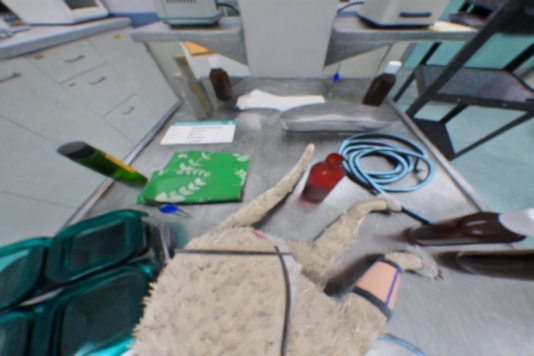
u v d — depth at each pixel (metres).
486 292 0.169
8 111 0.742
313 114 0.377
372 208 0.215
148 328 0.087
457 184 0.260
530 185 1.242
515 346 0.144
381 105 0.426
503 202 1.149
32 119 0.814
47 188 0.874
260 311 0.092
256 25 0.442
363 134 0.335
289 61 0.523
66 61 0.926
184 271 0.105
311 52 0.498
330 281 0.177
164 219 0.224
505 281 0.176
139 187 0.260
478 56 1.515
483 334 0.149
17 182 0.774
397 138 0.331
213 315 0.089
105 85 1.142
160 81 1.651
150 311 0.096
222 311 0.090
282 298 0.101
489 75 1.027
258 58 0.517
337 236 0.181
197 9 0.423
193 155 0.291
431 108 2.002
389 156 0.294
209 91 0.488
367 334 0.108
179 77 0.304
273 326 0.091
